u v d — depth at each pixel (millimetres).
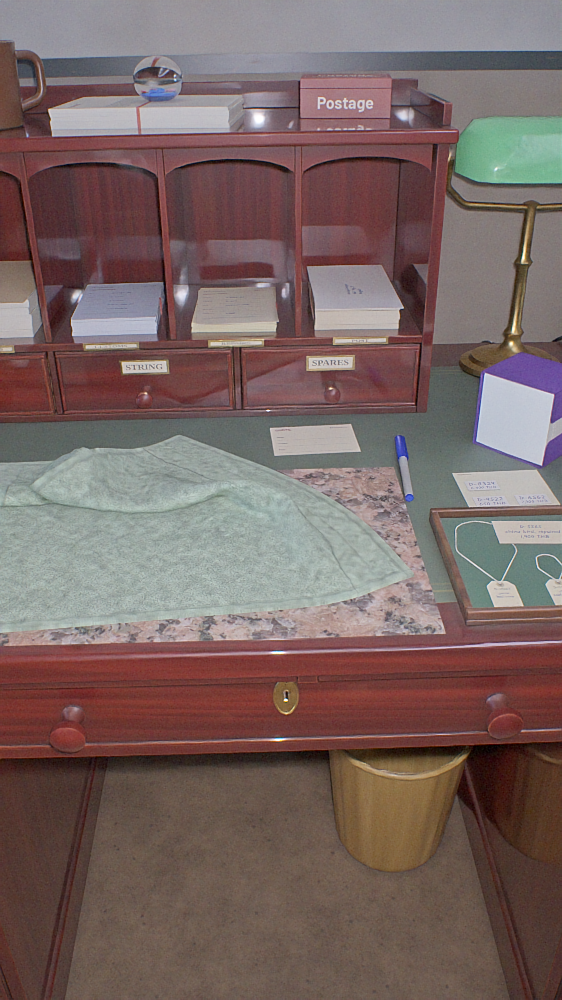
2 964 970
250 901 1302
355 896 1307
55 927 1162
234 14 1117
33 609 735
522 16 1126
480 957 1217
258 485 850
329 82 972
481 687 752
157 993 1179
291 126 930
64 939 1179
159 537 832
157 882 1333
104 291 1133
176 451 994
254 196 1169
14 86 940
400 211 1160
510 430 965
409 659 698
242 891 1318
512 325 1178
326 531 836
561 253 1300
